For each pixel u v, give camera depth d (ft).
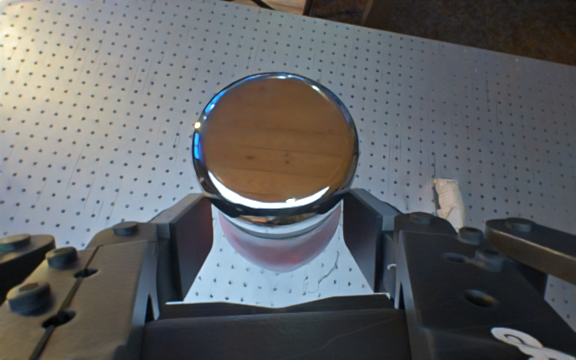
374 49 2.061
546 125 2.009
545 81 2.116
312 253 0.461
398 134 1.888
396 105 1.948
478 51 2.139
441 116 1.955
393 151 1.850
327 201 0.256
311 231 0.346
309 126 0.273
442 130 1.925
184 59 1.904
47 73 1.792
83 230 1.558
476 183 1.839
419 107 1.959
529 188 1.862
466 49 2.135
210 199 0.261
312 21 2.083
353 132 0.277
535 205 1.832
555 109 2.054
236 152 0.263
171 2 2.021
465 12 5.732
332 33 2.068
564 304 1.673
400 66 2.057
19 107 1.716
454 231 0.189
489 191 1.831
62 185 1.613
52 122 1.708
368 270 0.262
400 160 1.837
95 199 1.608
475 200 1.806
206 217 0.325
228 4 2.060
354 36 2.078
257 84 0.288
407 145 1.871
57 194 1.598
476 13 5.745
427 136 1.902
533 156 1.930
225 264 1.573
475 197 1.811
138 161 1.688
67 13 1.924
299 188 0.253
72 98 1.761
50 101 1.743
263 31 2.021
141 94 1.808
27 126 1.689
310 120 0.276
